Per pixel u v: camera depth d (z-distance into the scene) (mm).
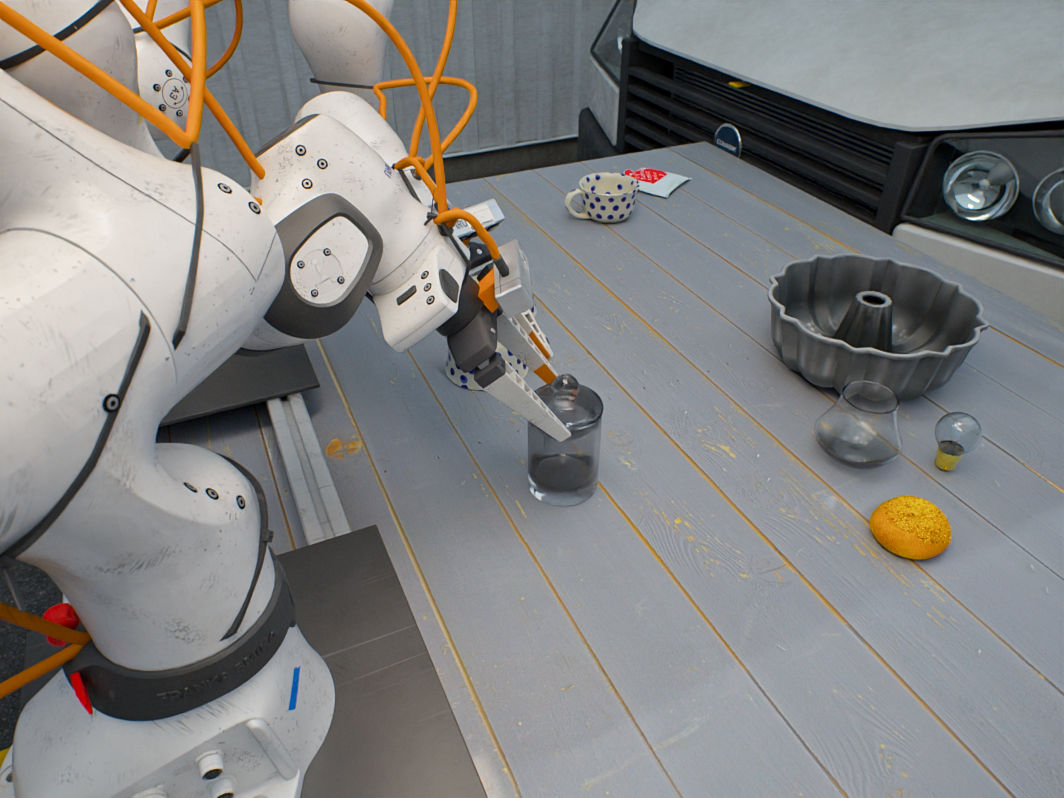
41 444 295
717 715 608
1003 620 680
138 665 432
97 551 354
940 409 933
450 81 830
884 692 623
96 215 344
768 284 1195
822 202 1464
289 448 816
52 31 456
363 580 663
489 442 886
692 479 834
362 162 595
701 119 1915
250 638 455
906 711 609
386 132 795
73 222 340
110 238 342
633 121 2202
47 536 322
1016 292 1354
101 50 482
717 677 636
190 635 426
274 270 428
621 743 590
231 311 390
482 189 1517
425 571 730
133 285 338
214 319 378
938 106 1390
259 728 470
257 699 474
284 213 562
